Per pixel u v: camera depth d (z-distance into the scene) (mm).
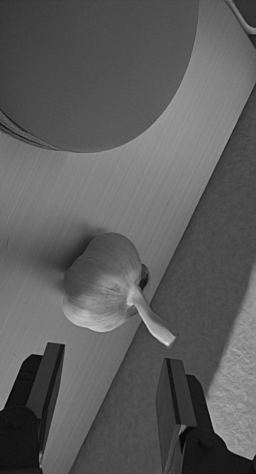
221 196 287
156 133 244
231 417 238
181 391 135
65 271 232
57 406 266
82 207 225
